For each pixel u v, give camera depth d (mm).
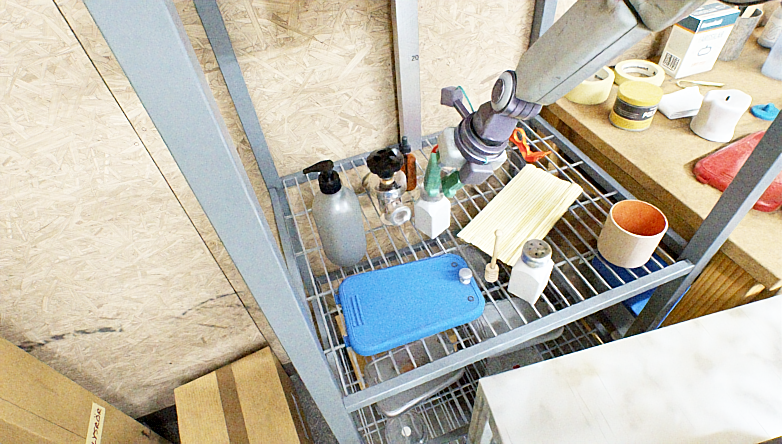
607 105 895
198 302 1052
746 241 623
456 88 561
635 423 501
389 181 689
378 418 1351
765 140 499
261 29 674
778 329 568
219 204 256
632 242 605
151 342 1091
